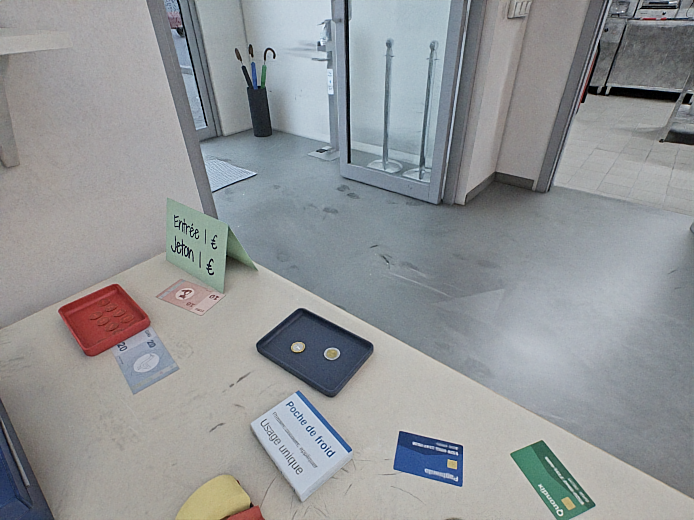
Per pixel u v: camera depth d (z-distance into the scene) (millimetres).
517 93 2609
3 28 595
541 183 2775
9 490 381
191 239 798
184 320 707
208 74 3789
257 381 591
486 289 1911
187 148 1008
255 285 789
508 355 1562
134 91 804
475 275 2007
